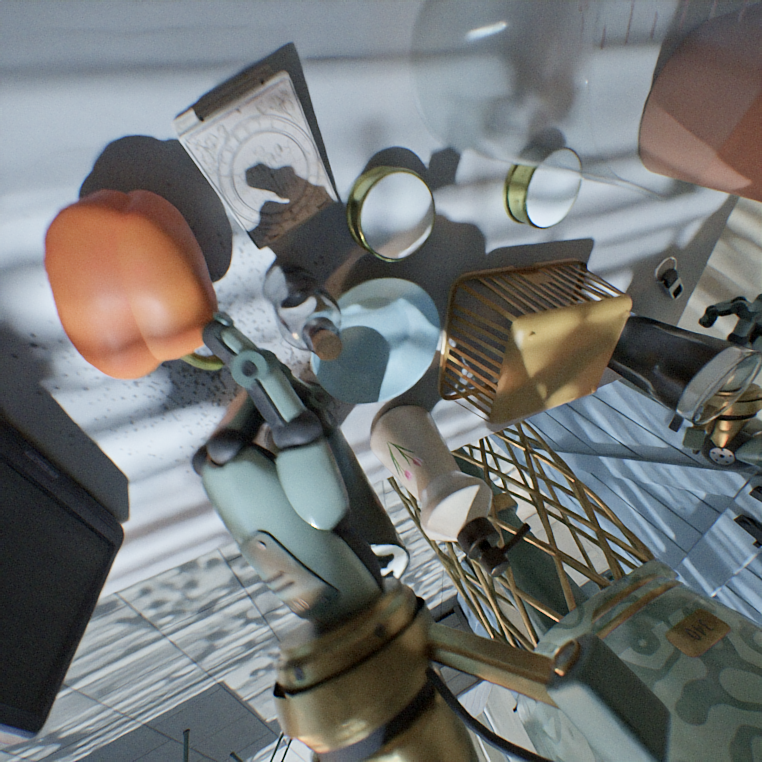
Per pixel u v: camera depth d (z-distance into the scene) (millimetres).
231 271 246
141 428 277
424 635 131
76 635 246
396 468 343
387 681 116
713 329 858
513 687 113
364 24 207
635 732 94
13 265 198
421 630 131
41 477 245
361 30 208
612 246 393
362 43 211
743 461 456
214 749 2711
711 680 320
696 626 356
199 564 1618
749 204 739
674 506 1024
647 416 1014
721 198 428
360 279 289
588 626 403
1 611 208
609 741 97
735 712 300
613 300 317
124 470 289
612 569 448
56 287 159
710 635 347
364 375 336
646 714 98
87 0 163
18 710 204
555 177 274
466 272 329
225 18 183
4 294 203
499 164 287
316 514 131
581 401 1218
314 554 130
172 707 2152
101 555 282
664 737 95
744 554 878
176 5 175
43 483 246
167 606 1675
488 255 329
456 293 337
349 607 133
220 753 2796
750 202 737
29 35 162
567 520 648
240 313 263
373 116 233
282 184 210
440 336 356
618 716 95
